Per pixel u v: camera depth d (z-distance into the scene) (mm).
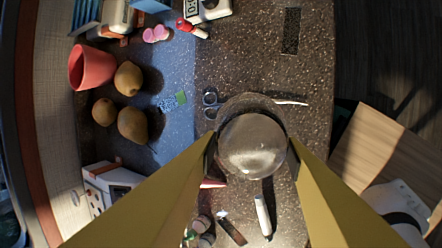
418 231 216
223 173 342
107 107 406
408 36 770
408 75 805
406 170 336
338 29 950
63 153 446
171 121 378
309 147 273
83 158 488
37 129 374
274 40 276
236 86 312
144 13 378
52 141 415
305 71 263
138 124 366
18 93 318
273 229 313
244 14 290
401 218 247
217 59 320
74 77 402
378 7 821
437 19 661
